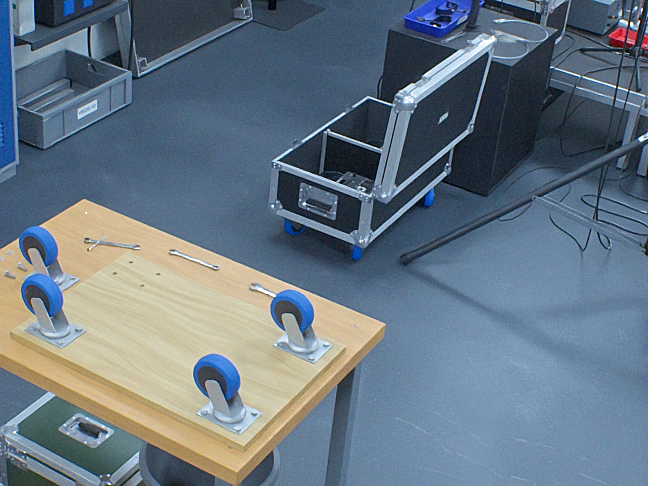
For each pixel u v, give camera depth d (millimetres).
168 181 4958
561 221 4966
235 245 4586
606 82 5251
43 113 5261
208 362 2310
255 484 2908
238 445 2301
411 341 4163
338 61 6164
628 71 5382
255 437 2329
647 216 5069
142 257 2850
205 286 2738
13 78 4644
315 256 4571
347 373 2602
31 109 5282
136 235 2930
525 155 5378
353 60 6192
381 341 4147
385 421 3788
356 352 2610
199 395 2409
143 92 5653
